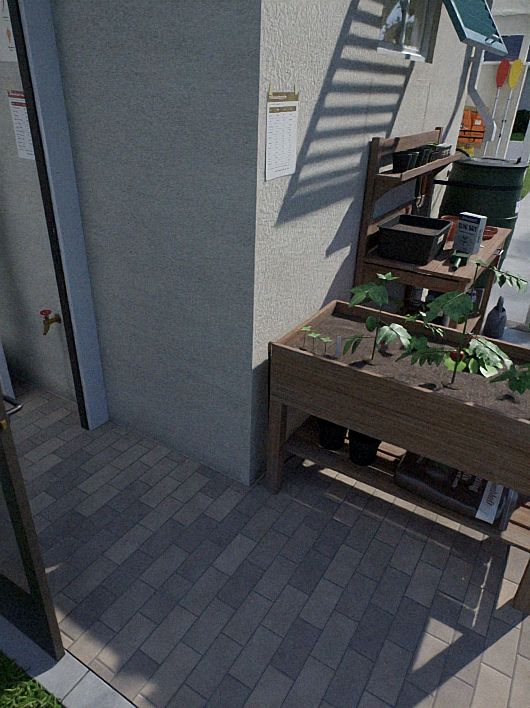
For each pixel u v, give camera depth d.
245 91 1.664
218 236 1.951
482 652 1.762
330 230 2.419
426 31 2.929
